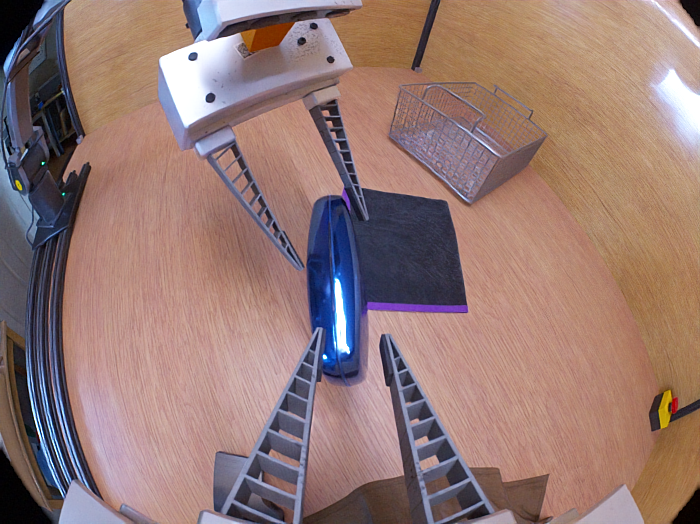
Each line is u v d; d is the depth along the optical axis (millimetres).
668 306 289
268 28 109
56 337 174
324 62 158
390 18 602
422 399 95
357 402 254
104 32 223
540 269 397
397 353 126
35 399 102
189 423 204
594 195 443
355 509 187
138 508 115
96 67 287
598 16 207
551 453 233
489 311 337
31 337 148
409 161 476
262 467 64
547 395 280
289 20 105
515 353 309
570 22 285
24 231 589
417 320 315
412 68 799
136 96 448
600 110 348
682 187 215
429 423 85
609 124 342
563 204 528
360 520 179
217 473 166
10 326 325
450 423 253
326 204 215
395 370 112
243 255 320
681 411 180
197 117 116
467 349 304
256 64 130
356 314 170
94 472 113
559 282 391
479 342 311
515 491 203
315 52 152
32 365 128
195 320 266
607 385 294
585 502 172
